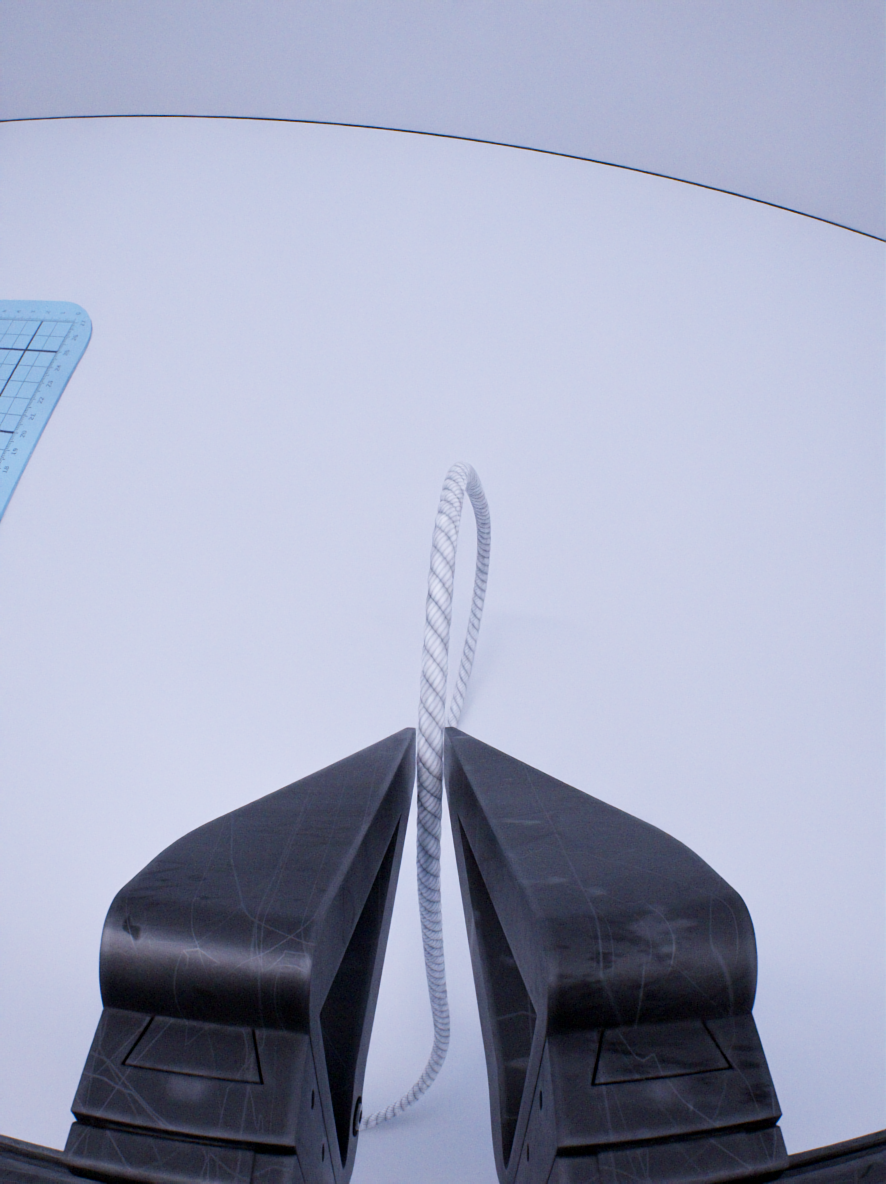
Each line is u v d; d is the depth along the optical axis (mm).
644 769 285
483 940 107
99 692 305
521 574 324
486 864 97
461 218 425
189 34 435
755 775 281
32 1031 242
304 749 293
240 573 328
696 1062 60
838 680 297
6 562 334
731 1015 64
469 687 303
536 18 378
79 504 347
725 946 65
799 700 294
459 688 290
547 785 107
